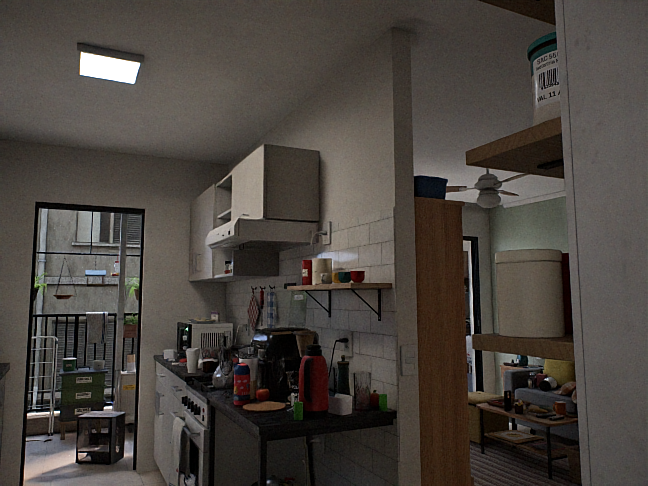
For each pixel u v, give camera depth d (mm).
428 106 3208
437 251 2269
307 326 2903
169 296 4251
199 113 3315
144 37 2348
